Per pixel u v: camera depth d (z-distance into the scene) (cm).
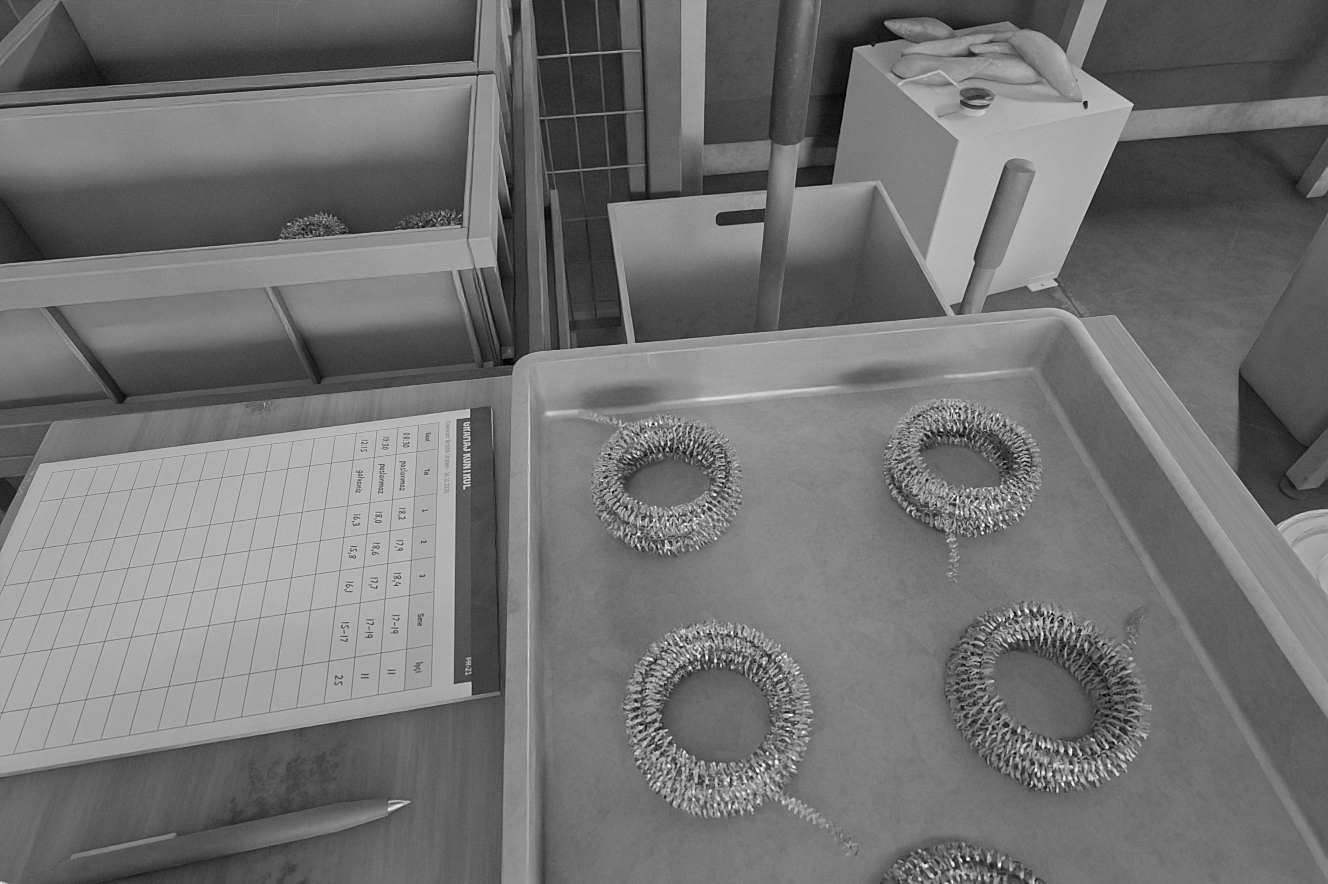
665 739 30.6
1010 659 35.4
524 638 31.7
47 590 38.0
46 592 38.0
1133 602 37.2
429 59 81.8
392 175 66.3
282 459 43.2
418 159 65.5
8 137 59.9
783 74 56.8
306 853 30.8
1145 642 35.9
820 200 145.3
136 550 39.5
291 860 30.6
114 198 64.6
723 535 39.8
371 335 54.7
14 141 60.2
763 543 39.5
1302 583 38.1
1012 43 162.1
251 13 76.4
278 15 76.9
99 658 35.7
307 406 46.3
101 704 34.3
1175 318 182.7
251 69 80.2
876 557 38.9
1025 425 44.4
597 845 30.6
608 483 38.7
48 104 61.1
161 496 41.6
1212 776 32.0
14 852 30.9
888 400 45.8
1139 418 39.1
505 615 37.4
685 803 30.2
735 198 142.6
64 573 38.6
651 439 41.2
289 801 32.1
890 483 41.9
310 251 47.8
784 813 31.3
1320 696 29.9
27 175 62.2
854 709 34.0
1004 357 46.1
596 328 170.1
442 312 54.0
